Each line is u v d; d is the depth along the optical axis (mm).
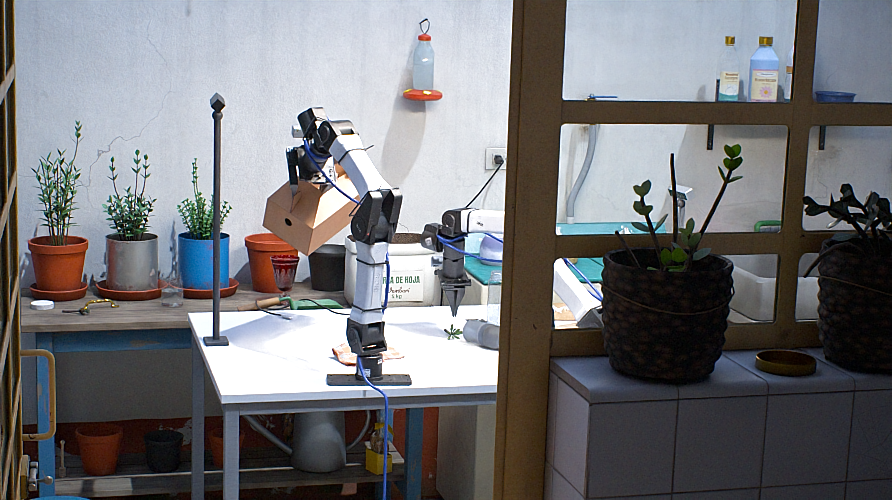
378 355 3665
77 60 4626
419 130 4945
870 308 1766
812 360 1810
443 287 4065
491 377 3765
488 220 3970
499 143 5024
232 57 4746
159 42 4679
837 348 1804
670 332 1692
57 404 4810
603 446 1705
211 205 4663
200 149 4774
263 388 3603
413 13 4867
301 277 4937
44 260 4506
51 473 4370
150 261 4596
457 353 3979
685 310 1686
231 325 4189
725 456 1748
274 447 4917
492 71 4971
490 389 3709
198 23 4699
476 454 4679
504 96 4997
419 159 4964
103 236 4747
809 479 1783
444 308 4477
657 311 1689
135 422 4886
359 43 4840
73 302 4528
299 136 3815
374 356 3656
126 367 4844
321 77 4830
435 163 4980
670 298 1683
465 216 4002
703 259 1795
